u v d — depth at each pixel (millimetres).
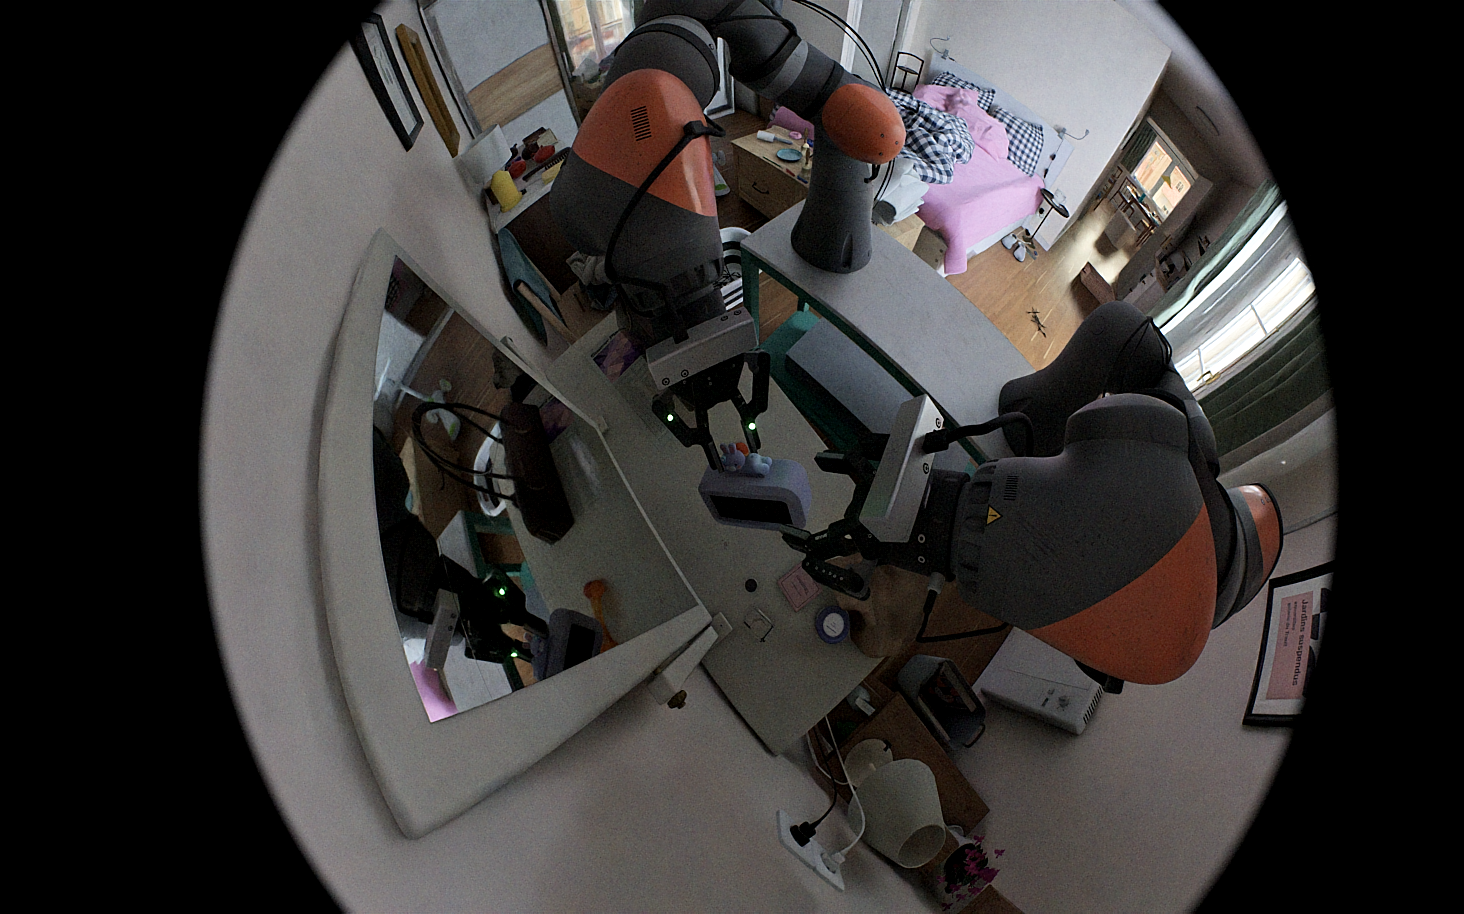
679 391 321
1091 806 332
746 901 175
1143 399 99
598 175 175
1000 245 1971
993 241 1885
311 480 54
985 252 1920
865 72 1946
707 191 222
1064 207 1567
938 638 192
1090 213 2619
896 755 668
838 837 463
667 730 329
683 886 149
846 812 636
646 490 663
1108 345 351
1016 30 696
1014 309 1788
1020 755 711
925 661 1141
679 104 164
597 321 1103
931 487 215
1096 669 114
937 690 1167
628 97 144
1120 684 97
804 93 373
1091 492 120
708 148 210
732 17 193
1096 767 411
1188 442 78
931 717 1028
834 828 489
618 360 734
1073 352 449
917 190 1122
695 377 318
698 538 644
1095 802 330
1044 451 620
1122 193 2647
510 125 1185
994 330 778
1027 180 1513
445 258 343
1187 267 849
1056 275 1971
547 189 831
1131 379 334
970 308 792
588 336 752
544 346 927
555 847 101
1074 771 473
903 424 209
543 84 1099
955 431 174
